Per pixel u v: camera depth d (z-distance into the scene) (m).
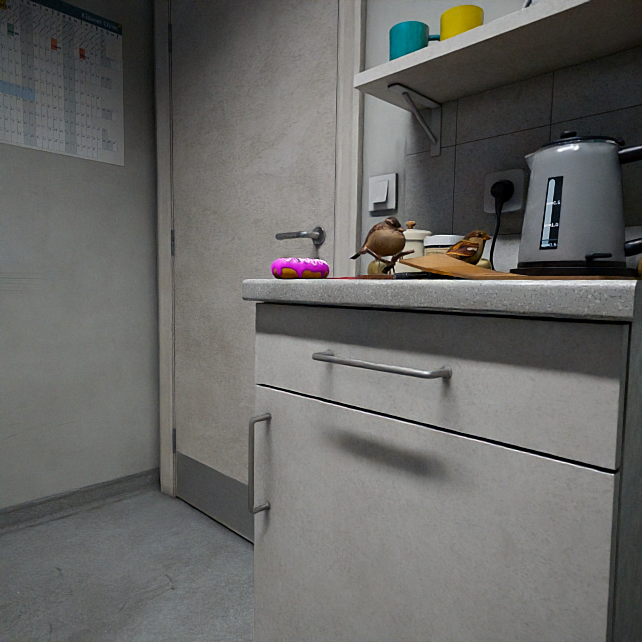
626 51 0.862
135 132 2.027
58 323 1.872
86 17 1.873
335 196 1.363
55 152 1.827
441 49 0.883
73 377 1.922
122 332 2.042
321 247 1.413
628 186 0.867
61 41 1.819
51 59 1.799
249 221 1.646
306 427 0.806
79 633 1.284
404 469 0.671
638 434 0.536
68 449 1.927
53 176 1.828
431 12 1.137
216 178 1.771
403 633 0.685
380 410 0.696
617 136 0.876
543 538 0.543
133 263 2.055
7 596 1.432
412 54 0.926
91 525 1.843
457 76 0.969
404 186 1.209
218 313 1.801
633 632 0.572
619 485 0.507
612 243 0.747
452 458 0.618
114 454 2.054
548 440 0.534
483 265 0.939
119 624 1.318
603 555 0.502
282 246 1.533
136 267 2.065
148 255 2.098
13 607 1.384
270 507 0.883
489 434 0.582
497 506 0.579
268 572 0.895
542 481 0.541
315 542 0.803
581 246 0.745
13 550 1.672
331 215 1.380
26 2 1.737
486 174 1.048
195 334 1.920
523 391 0.551
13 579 1.512
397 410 0.675
